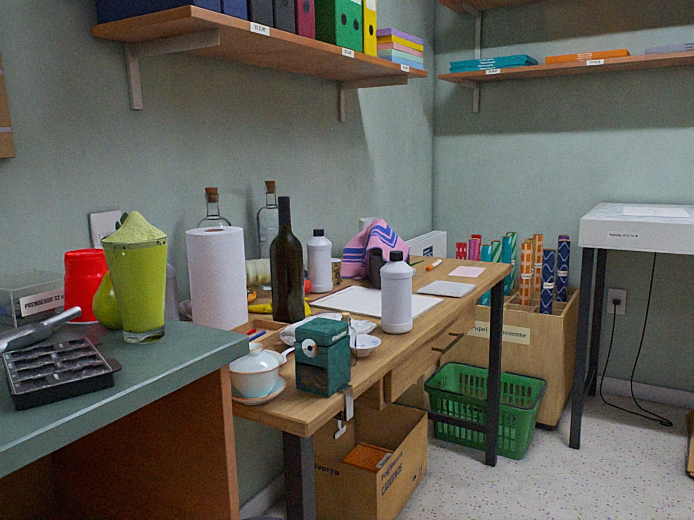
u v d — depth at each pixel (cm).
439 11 262.4
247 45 123.5
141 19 102.1
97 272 85.7
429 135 270.8
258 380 84.7
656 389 242.8
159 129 128.4
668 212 200.0
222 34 111.2
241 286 119.3
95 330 81.7
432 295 147.9
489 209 267.9
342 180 202.4
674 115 221.2
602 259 238.3
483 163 265.2
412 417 193.5
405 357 111.2
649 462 198.3
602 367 254.2
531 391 217.8
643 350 243.7
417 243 242.1
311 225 187.2
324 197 192.7
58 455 107.2
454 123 268.9
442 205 280.2
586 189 243.4
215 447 81.9
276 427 84.3
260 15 112.1
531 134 251.2
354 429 207.1
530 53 244.9
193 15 96.2
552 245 255.6
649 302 238.8
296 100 173.6
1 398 59.6
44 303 87.4
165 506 91.6
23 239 103.3
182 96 133.5
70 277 84.7
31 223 104.3
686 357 235.4
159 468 90.4
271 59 143.5
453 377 234.4
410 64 176.3
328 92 189.1
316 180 187.4
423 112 261.9
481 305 229.8
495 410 192.9
